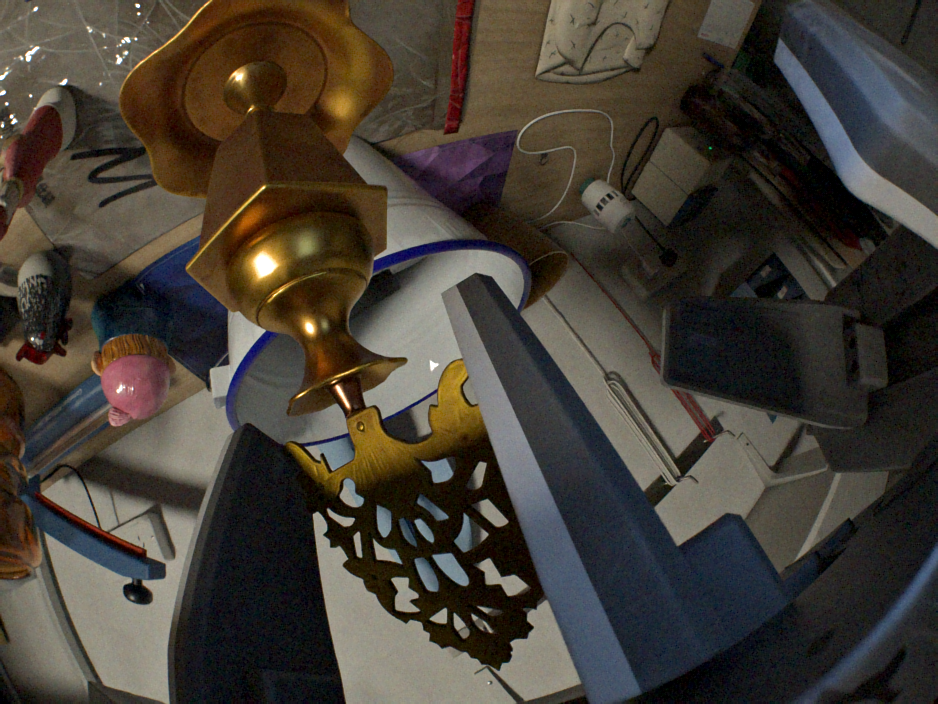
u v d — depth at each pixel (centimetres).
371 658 37.8
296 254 5.2
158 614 32.5
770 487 54.4
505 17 28.7
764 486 56.2
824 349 5.8
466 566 5.5
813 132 58.4
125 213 22.4
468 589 5.5
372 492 6.0
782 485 51.0
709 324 6.9
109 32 8.8
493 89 37.6
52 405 27.1
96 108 12.9
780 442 61.3
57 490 35.3
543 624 43.1
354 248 6.0
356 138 32.1
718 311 6.9
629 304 72.3
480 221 52.5
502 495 5.3
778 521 42.7
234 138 5.8
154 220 25.6
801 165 58.6
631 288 73.9
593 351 65.8
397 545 5.9
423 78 31.8
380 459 5.9
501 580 46.0
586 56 37.9
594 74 41.9
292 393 35.6
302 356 39.0
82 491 37.8
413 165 42.0
